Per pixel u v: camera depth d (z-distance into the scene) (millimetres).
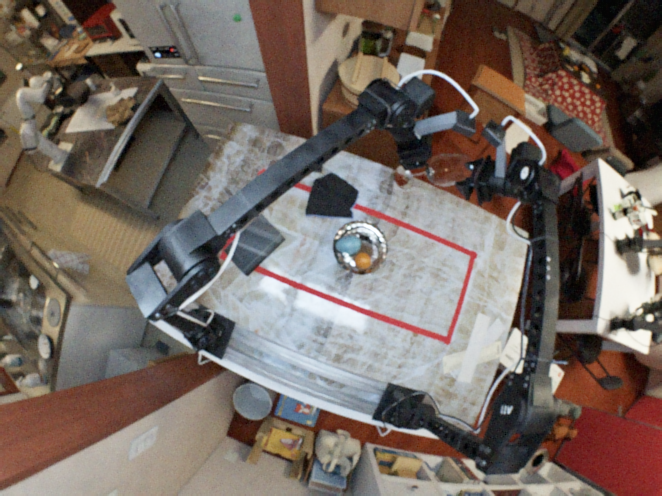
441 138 1920
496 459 240
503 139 407
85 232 1768
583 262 1699
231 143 975
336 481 1167
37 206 1850
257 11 492
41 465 154
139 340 1482
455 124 417
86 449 262
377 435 1469
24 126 749
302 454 1401
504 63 2201
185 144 1923
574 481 942
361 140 1120
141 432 449
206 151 1901
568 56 1851
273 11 486
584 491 801
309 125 964
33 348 820
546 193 343
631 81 1947
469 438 331
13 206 1512
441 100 2014
